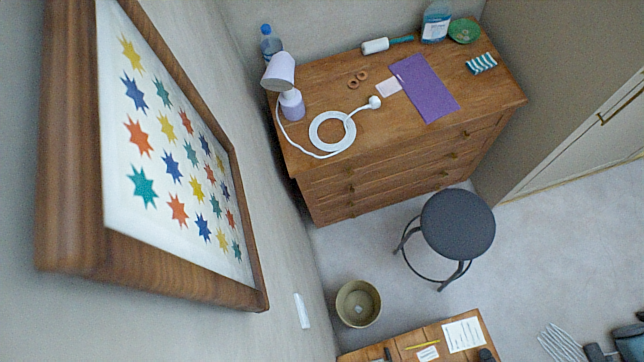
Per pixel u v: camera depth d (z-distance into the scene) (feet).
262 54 3.935
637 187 6.497
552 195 6.550
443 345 4.454
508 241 6.285
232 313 1.218
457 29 4.591
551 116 4.098
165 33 1.443
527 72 4.271
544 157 4.444
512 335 5.706
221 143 1.501
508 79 4.265
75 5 0.596
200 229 0.949
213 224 1.075
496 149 5.517
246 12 3.725
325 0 3.889
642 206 6.356
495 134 4.857
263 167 3.258
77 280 0.553
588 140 4.440
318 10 3.979
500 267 6.125
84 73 0.560
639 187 6.494
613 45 3.067
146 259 0.579
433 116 4.120
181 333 0.827
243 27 3.879
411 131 4.080
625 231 6.208
